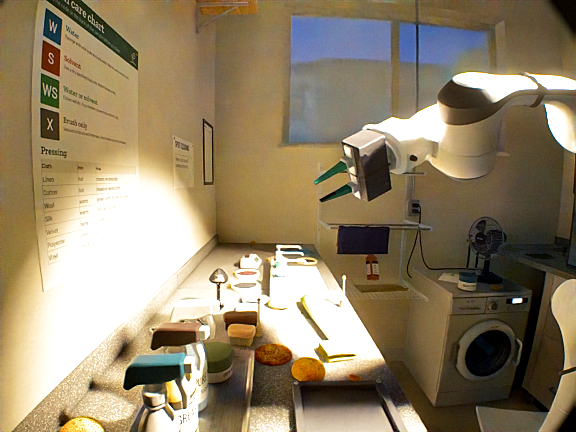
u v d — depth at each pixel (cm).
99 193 67.2
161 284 108.0
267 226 210.4
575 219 142.0
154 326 88.3
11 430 37.8
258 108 200.1
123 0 72.2
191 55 139.8
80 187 59.9
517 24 191.4
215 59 195.9
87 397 56.1
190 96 141.2
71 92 55.2
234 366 69.3
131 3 76.7
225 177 206.0
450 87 43.7
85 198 61.8
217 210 208.9
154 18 93.4
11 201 42.1
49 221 50.7
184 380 36.8
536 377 156.1
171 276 116.4
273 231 210.9
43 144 48.5
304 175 205.9
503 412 67.7
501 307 160.0
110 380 62.2
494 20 195.6
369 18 204.0
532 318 220.6
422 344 189.9
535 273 215.6
